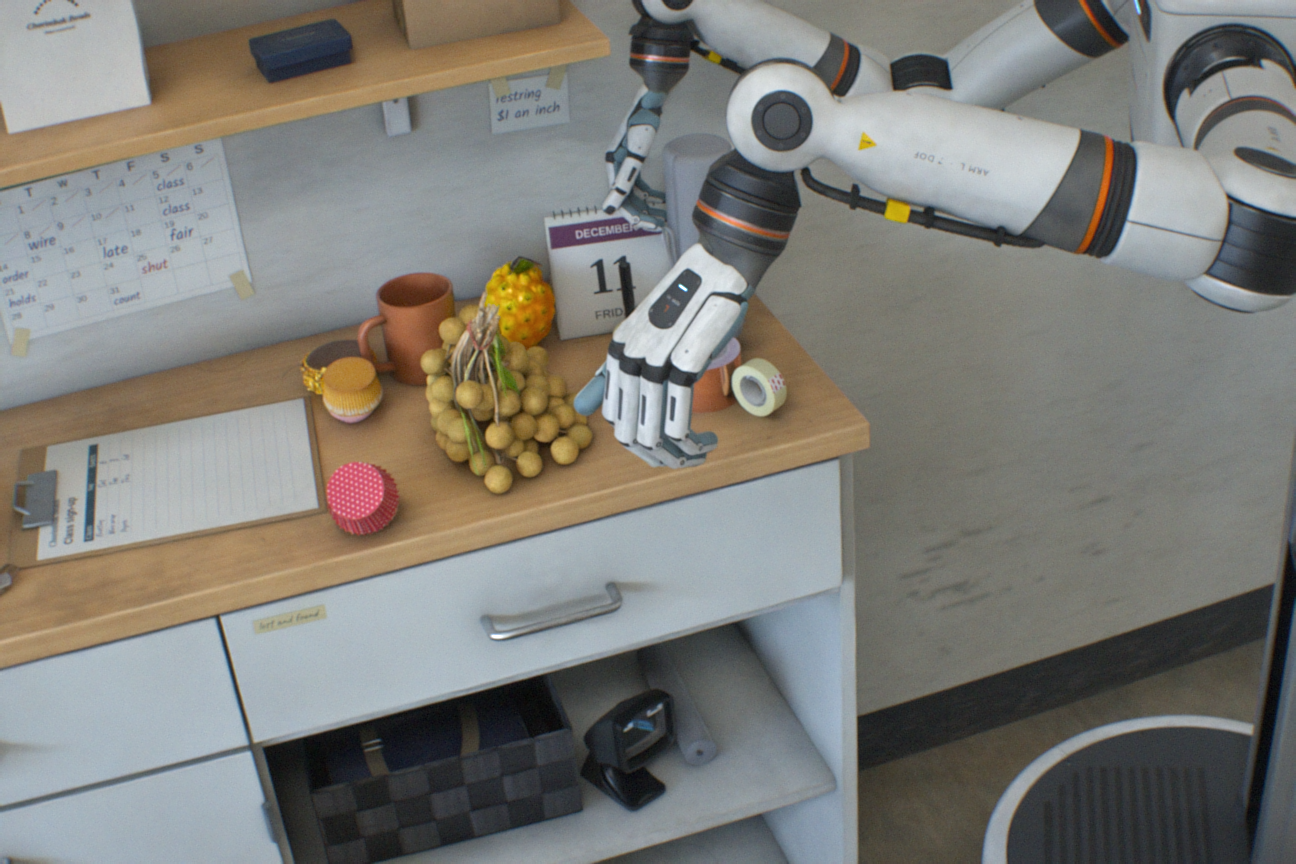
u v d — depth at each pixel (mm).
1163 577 2755
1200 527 2731
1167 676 2841
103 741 1749
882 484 2487
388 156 2040
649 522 1829
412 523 1771
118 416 1991
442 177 2073
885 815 2645
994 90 1920
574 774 2098
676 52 1872
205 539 1775
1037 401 2506
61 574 1743
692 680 2320
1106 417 2561
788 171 1130
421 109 2026
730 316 1143
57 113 1707
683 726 2194
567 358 2015
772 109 1105
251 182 2003
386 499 1735
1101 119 2318
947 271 2354
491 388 1766
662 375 1151
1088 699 2815
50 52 1674
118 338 2038
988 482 2547
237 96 1719
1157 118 1554
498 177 2095
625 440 1187
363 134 2018
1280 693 2108
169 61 1826
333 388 1899
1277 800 2005
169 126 1671
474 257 2134
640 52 1875
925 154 1109
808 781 2145
